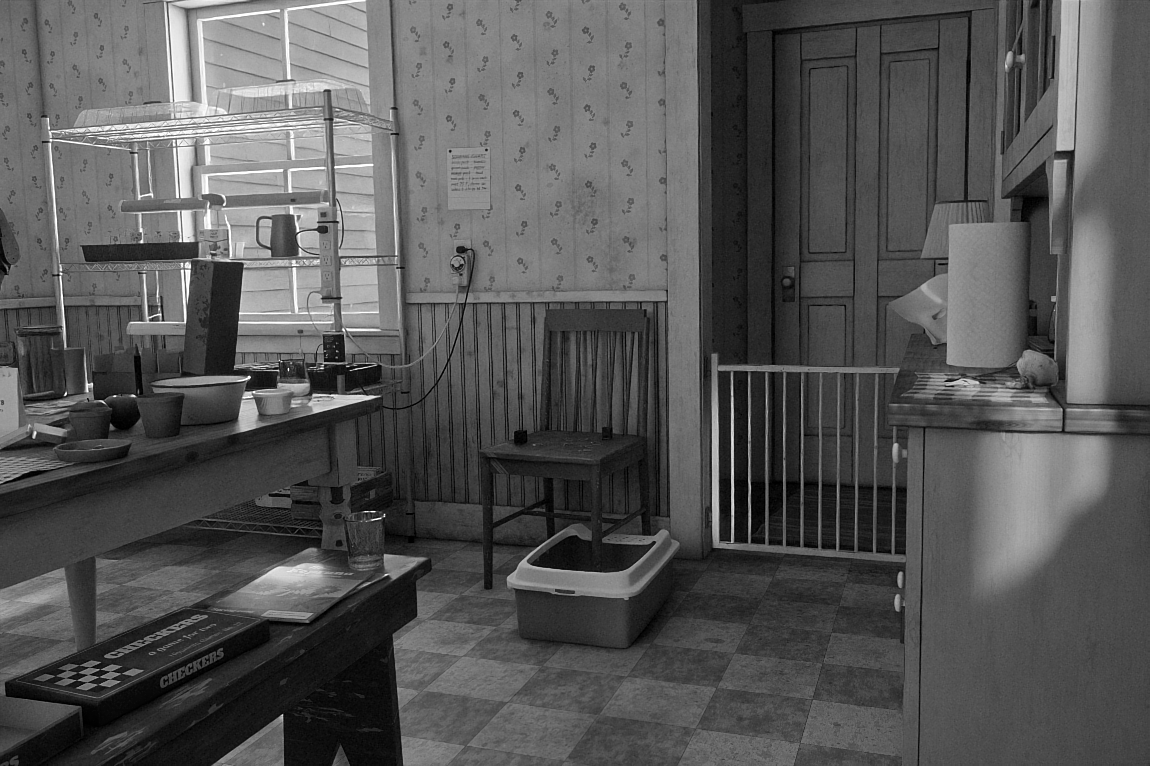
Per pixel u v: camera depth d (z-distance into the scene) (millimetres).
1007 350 1626
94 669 1442
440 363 3808
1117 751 1238
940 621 1292
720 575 3368
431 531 3894
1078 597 1233
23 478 1469
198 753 1423
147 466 1625
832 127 4470
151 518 1708
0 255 2039
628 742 2217
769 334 4649
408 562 2045
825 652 2695
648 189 3470
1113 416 1184
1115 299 1194
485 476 3236
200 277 2217
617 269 3540
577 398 3532
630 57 3440
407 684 2549
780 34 4522
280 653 1587
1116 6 1160
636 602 2772
